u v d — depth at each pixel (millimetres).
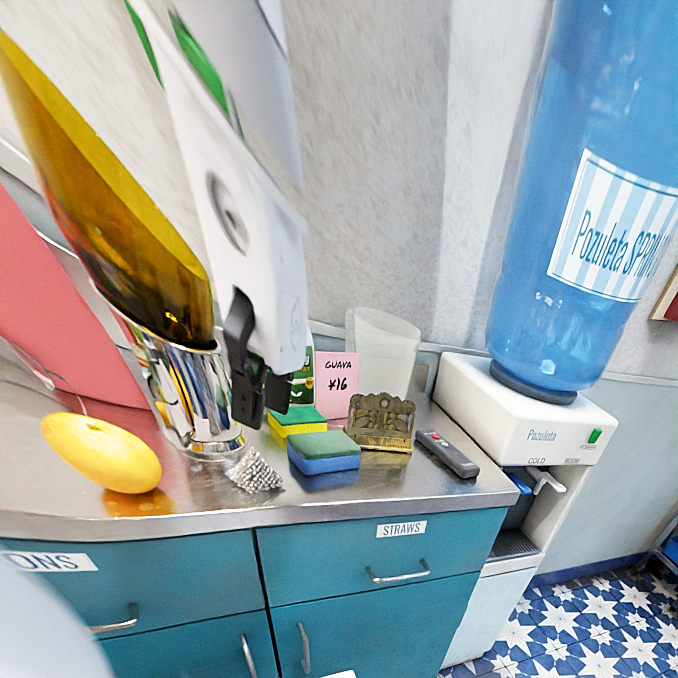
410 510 600
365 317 657
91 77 562
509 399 712
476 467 662
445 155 670
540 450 778
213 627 603
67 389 515
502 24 662
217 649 646
